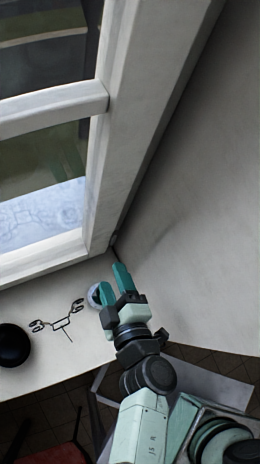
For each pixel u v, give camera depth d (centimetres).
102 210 46.0
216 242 32.5
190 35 17.3
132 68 18.8
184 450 49.8
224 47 20.0
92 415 102.2
